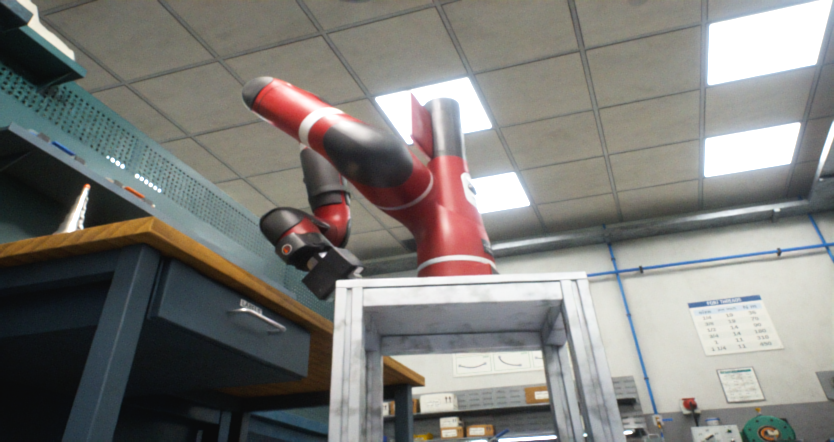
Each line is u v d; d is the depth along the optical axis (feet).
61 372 3.947
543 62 11.709
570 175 15.356
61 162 4.545
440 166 4.168
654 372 14.987
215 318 3.470
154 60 11.464
